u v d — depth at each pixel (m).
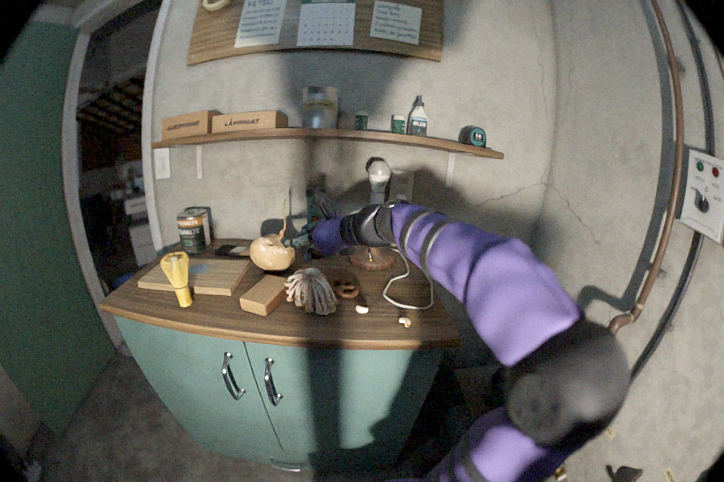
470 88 0.641
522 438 0.109
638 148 0.343
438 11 0.512
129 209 1.548
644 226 0.362
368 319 0.464
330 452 0.643
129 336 0.424
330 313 0.472
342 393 0.498
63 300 0.649
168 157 0.663
